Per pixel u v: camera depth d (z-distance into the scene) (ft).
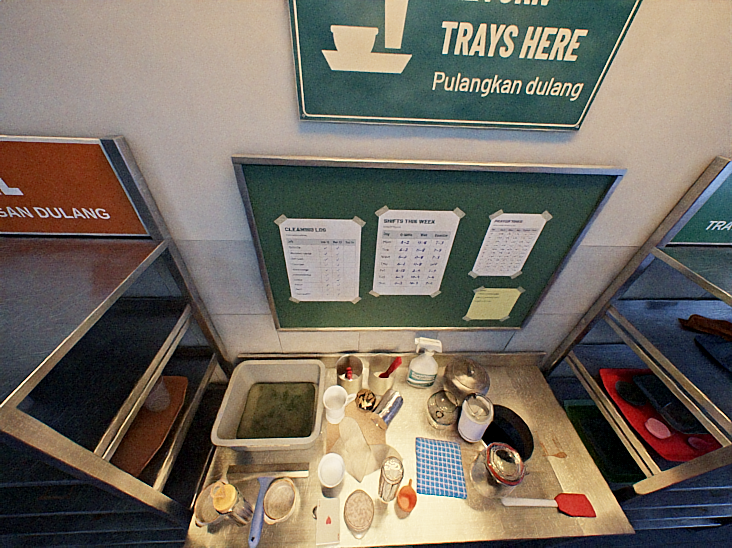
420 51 1.593
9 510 2.205
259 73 1.651
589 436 3.543
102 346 2.464
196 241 2.385
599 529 2.505
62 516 2.798
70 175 1.908
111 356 2.390
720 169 2.045
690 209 2.241
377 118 1.807
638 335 2.676
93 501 2.269
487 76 1.683
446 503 2.605
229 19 1.494
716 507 3.747
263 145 1.909
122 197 2.022
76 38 1.520
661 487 2.409
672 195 2.274
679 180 2.192
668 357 2.627
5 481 1.695
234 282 2.701
